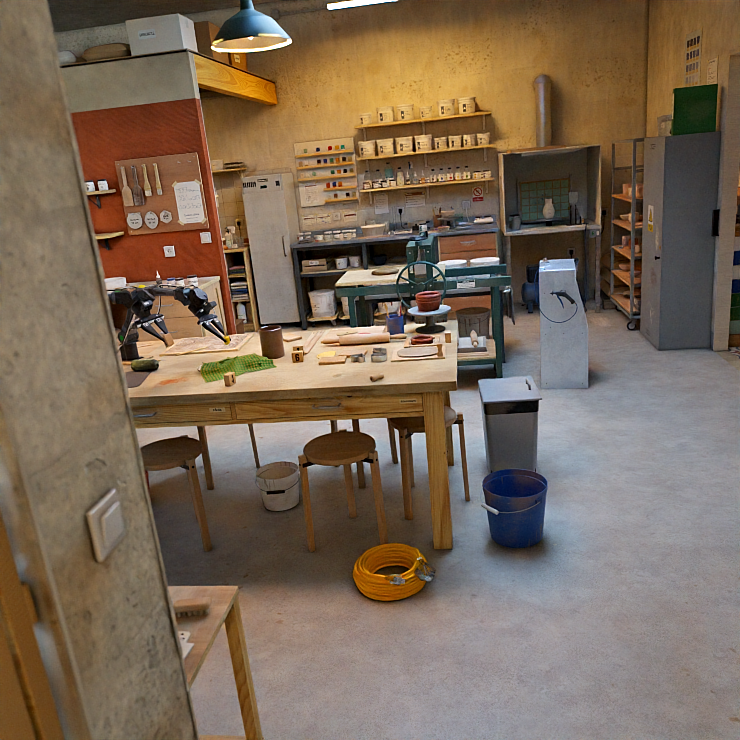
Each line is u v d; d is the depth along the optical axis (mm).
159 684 1190
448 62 6870
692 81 5400
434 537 2968
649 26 6508
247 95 6184
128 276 5429
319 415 2869
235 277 7520
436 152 7145
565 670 2230
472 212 7280
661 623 2399
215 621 1646
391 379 2795
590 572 2720
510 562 2838
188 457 3058
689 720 1994
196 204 5167
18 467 854
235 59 6169
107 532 1021
